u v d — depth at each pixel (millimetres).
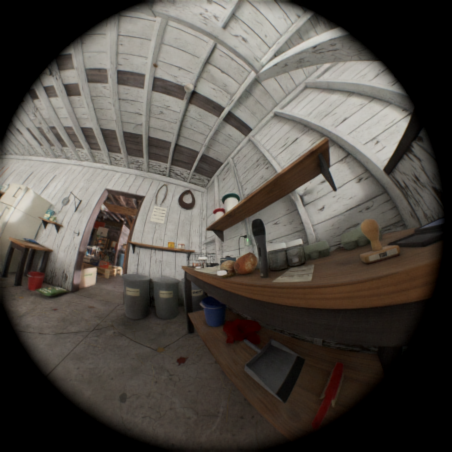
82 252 584
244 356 191
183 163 1819
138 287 764
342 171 227
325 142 162
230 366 143
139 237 1316
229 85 440
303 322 73
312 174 349
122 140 845
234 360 175
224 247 1371
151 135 1024
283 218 667
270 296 130
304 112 335
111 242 5204
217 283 296
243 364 144
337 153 226
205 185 2546
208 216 2140
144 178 1705
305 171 346
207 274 383
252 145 1114
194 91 507
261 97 524
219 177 2015
